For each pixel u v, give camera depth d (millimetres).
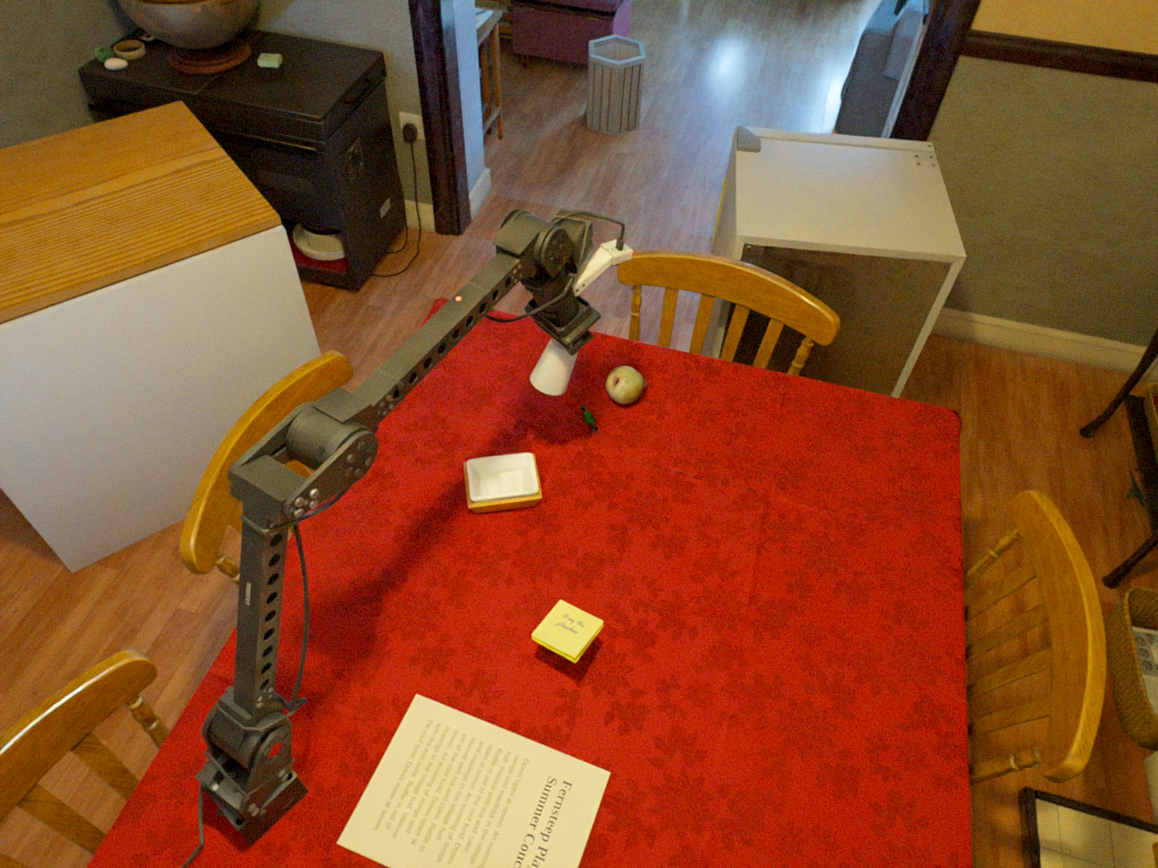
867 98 3430
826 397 1618
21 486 1896
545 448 1512
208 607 2097
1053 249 2529
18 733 1059
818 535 1407
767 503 1447
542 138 3599
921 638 1288
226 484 1359
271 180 2592
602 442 1526
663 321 1841
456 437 1522
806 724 1194
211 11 2313
